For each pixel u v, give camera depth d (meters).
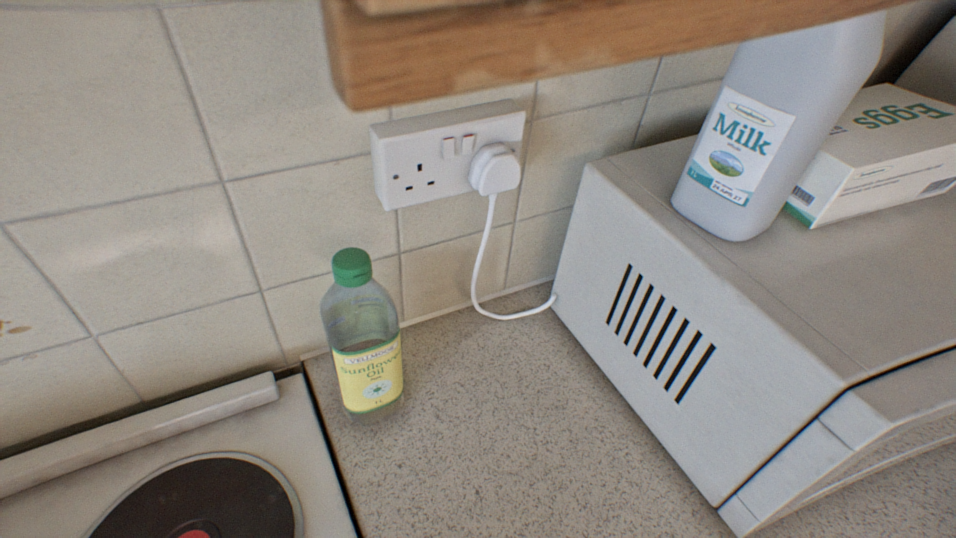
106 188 0.435
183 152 0.441
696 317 0.493
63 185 0.421
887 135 0.494
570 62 0.173
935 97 0.747
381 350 0.527
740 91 0.417
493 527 0.549
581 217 0.608
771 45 0.388
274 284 0.581
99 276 0.487
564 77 0.552
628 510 0.567
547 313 0.753
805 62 0.375
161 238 0.486
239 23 0.393
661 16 0.176
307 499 0.558
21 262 0.450
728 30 0.193
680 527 0.558
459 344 0.708
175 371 0.609
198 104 0.420
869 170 0.466
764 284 0.451
